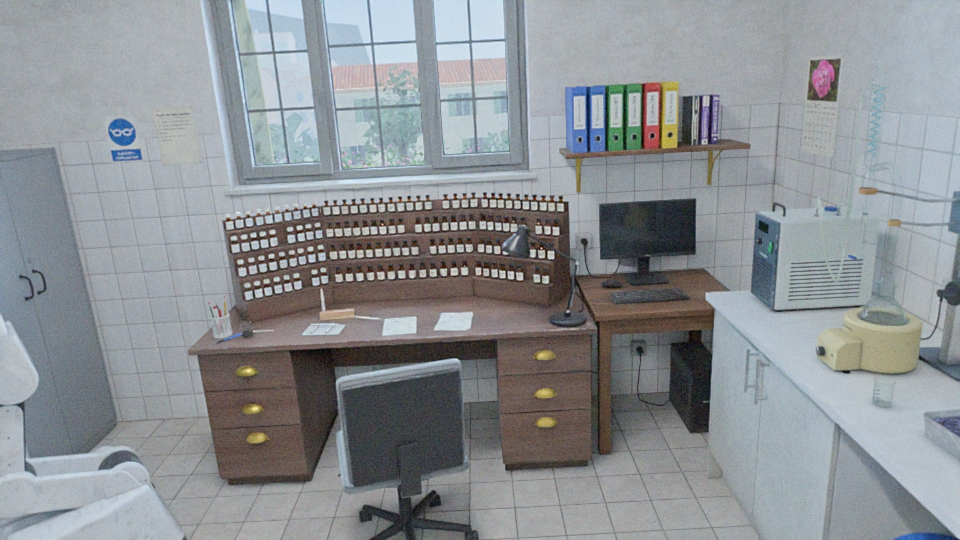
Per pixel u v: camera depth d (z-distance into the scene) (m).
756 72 3.362
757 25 3.299
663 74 3.359
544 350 2.939
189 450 3.513
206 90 3.351
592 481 3.056
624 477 3.073
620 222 3.389
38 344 3.176
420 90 3.486
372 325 3.054
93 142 3.417
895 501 1.959
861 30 2.664
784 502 2.239
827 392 1.902
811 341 2.253
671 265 3.645
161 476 3.290
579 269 3.645
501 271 3.263
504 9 3.379
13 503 2.305
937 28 2.230
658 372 3.826
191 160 3.447
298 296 3.276
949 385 1.904
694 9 3.274
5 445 2.287
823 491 1.969
